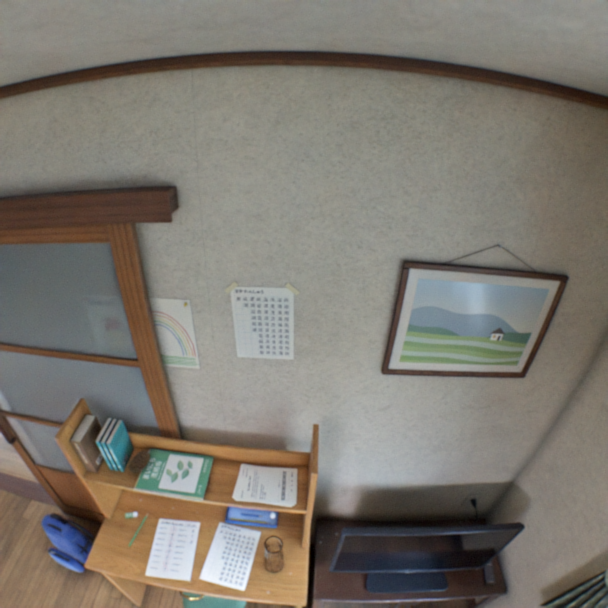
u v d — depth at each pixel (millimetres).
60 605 1508
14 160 857
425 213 859
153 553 1250
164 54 656
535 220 829
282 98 748
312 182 848
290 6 347
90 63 649
